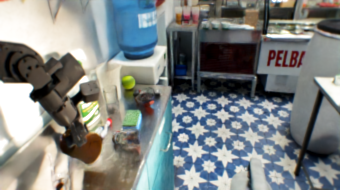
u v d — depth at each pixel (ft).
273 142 6.627
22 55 1.234
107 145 2.454
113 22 4.070
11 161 2.037
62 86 1.461
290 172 5.650
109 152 2.357
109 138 2.556
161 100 3.248
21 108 2.192
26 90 2.239
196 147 6.582
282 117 7.685
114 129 2.698
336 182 5.337
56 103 1.479
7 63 1.204
